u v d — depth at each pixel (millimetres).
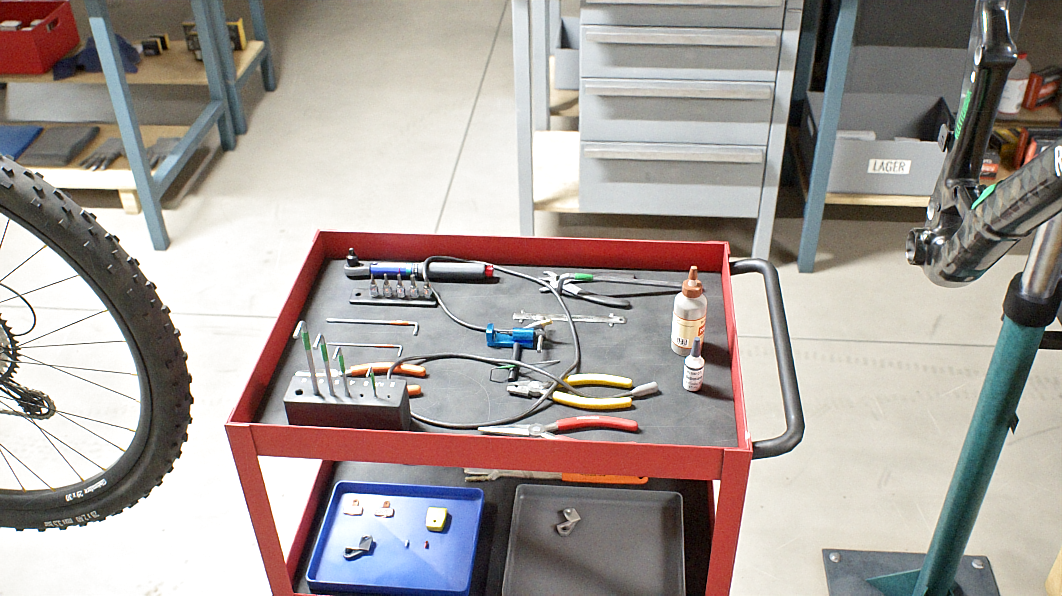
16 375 2598
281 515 2202
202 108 3845
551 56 3740
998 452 1628
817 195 2735
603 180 2775
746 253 2978
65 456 2358
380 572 1498
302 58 4205
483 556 1523
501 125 3671
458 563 1509
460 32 4392
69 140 3331
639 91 2572
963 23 3069
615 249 1534
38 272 2978
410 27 4452
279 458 2342
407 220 3163
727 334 1417
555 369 1363
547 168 3064
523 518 1577
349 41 4340
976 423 1612
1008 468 2264
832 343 2635
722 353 1382
